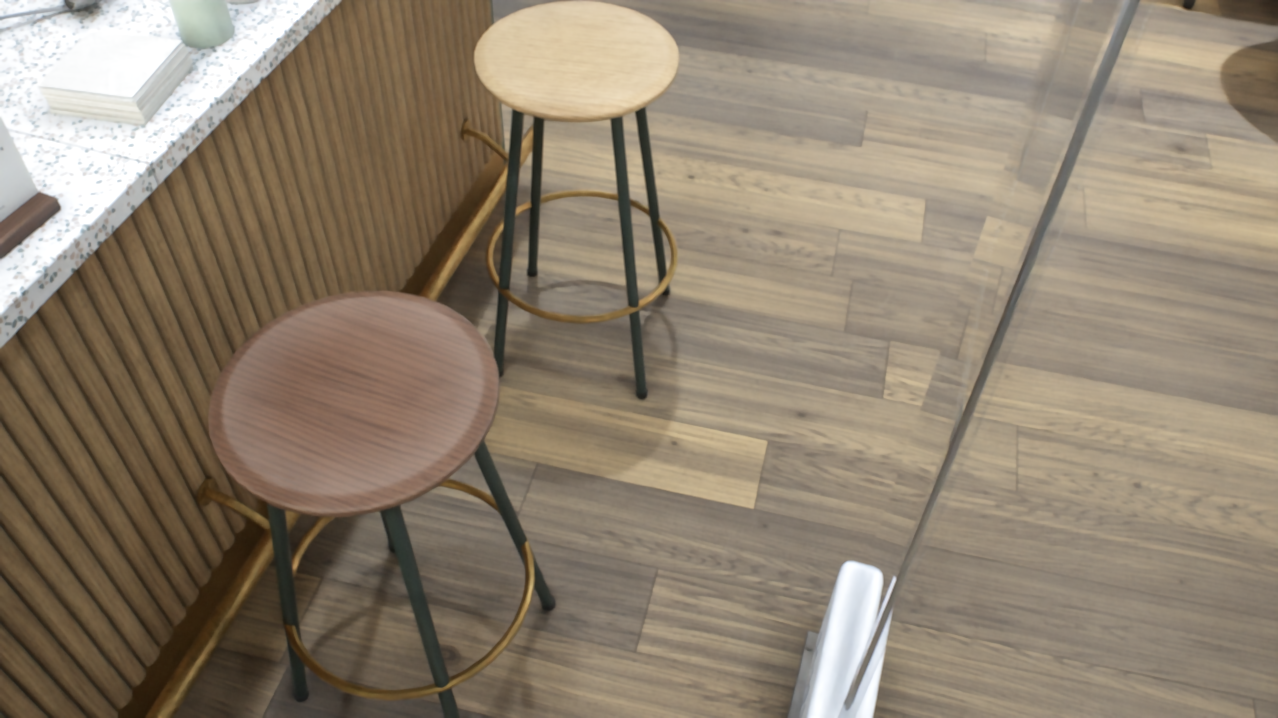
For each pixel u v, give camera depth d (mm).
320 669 1440
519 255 2325
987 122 2717
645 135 1899
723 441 2006
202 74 1170
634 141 2609
